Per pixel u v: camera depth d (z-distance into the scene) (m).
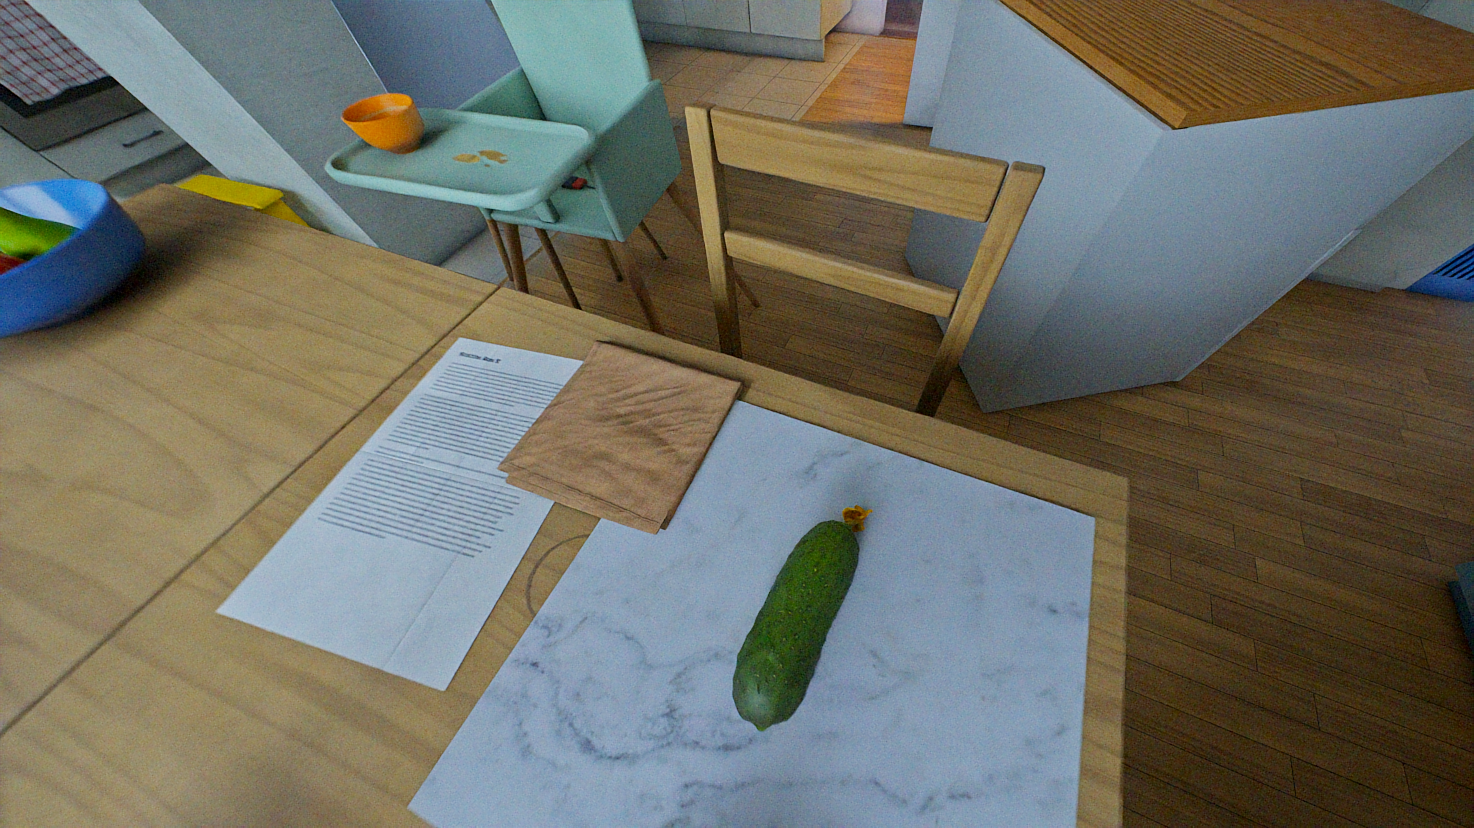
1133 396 1.295
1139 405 1.278
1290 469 1.156
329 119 1.325
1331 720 0.870
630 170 0.885
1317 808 0.802
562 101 0.996
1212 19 0.786
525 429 0.410
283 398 0.441
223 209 0.631
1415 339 1.374
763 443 0.393
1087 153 0.764
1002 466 0.374
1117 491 0.359
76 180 0.528
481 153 0.742
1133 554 1.054
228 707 0.298
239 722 0.293
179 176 2.156
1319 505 1.102
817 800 0.261
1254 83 0.650
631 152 0.875
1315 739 0.855
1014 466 0.374
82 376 0.466
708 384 0.421
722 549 0.343
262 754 0.283
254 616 0.329
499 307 0.502
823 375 1.376
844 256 1.681
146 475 0.398
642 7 2.741
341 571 0.344
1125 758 0.850
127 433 0.424
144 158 2.016
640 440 0.395
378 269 0.546
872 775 0.266
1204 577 1.021
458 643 0.314
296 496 0.382
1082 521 0.345
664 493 0.365
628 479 0.373
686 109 0.503
